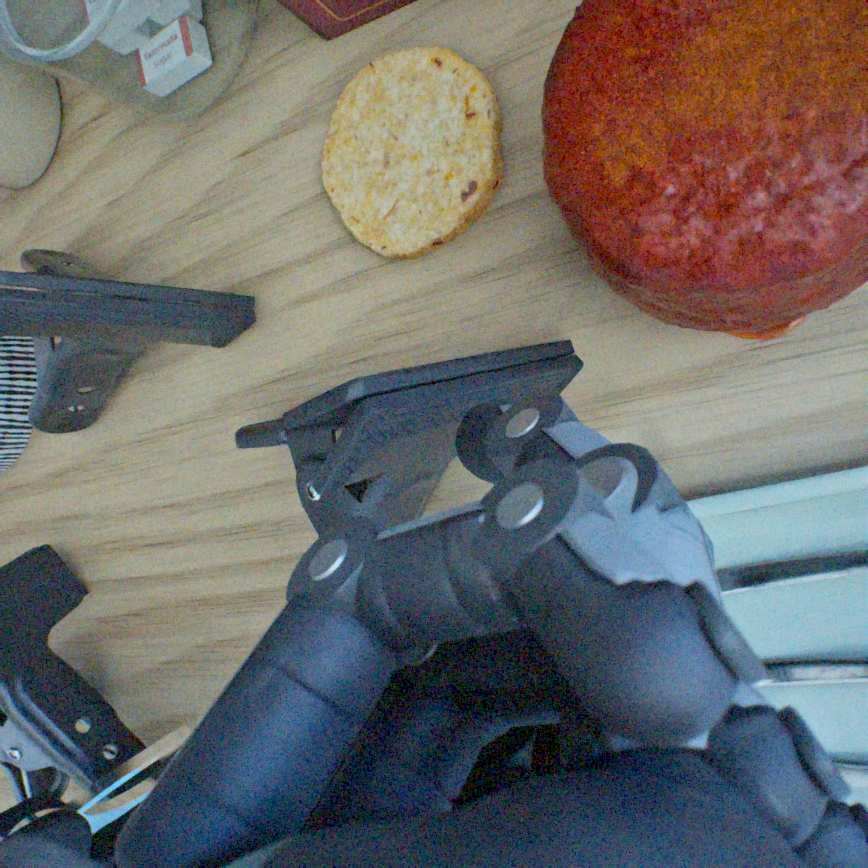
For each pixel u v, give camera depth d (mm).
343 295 258
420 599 87
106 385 289
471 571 82
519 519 79
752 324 173
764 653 193
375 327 252
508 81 224
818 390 188
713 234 144
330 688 89
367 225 239
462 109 220
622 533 74
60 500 341
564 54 157
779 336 191
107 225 315
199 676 303
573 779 60
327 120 257
